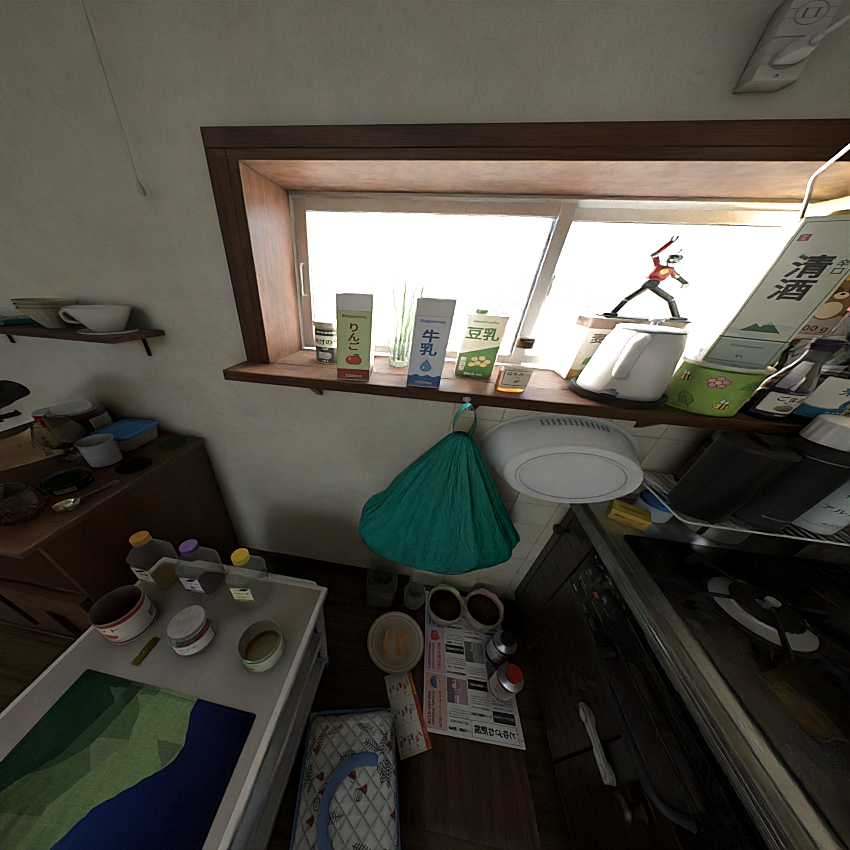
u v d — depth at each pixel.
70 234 0.643
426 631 1.027
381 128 0.458
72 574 0.621
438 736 0.790
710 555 0.616
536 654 0.881
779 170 0.438
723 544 0.652
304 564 1.250
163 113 0.502
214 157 0.513
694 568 0.583
